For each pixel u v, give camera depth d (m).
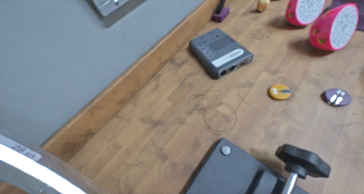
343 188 0.192
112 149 0.301
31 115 0.234
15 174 0.101
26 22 0.183
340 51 0.309
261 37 0.386
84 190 0.119
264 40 0.378
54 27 0.206
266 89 0.298
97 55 0.270
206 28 0.466
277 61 0.331
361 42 0.309
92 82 0.287
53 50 0.217
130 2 0.272
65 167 0.124
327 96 0.254
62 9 0.203
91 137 0.326
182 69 0.386
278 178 0.188
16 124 0.224
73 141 0.295
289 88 0.288
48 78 0.228
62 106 0.265
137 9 0.289
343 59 0.297
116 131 0.323
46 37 0.204
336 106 0.249
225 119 0.282
